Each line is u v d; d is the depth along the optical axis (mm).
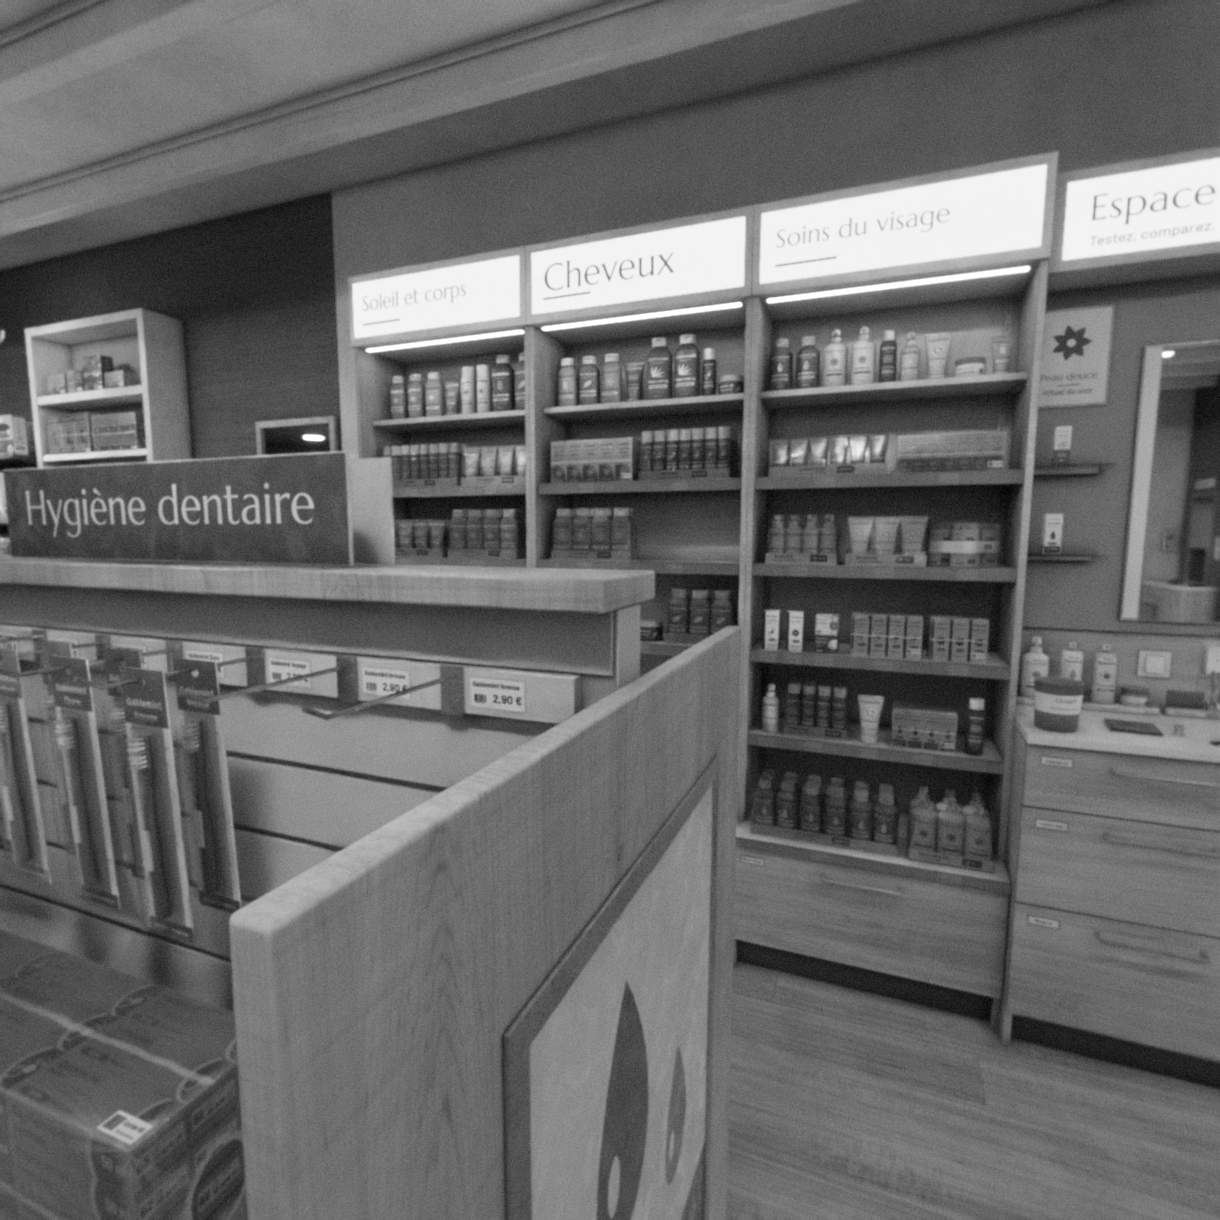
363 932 239
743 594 2200
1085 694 2127
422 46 2113
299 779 647
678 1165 679
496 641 548
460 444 2679
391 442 2874
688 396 2331
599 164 2542
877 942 2032
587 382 2470
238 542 644
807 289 2022
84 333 3519
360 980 239
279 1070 208
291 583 584
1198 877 1673
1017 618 1915
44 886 829
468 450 2627
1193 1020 1709
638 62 1995
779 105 2288
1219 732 1792
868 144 2201
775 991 2119
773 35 2063
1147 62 1919
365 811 620
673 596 2333
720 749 778
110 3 1891
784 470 2168
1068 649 2065
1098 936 1750
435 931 279
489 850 316
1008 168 1795
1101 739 1728
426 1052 277
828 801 2099
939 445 2001
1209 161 1739
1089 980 1787
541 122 2502
